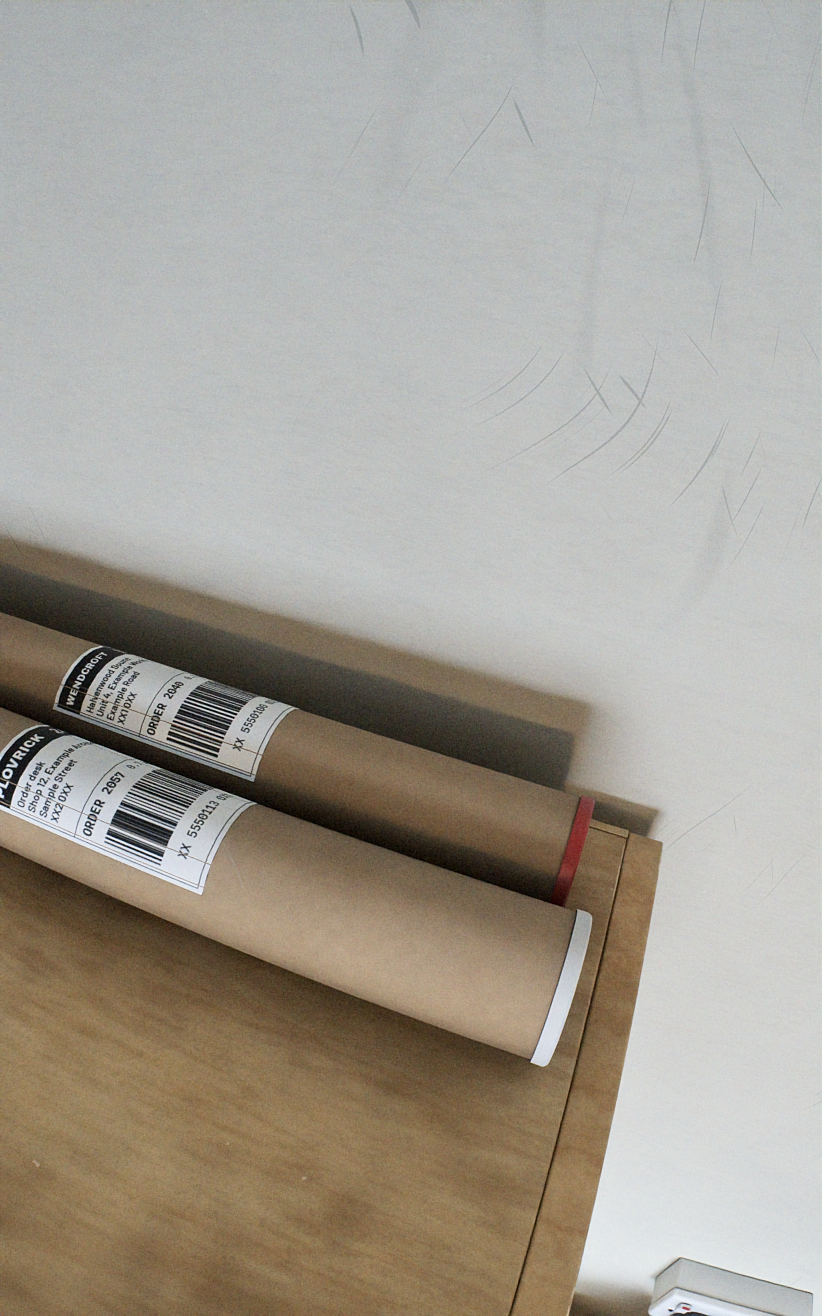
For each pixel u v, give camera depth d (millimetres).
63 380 383
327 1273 228
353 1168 256
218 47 272
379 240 297
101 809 301
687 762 384
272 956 289
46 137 313
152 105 292
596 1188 256
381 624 401
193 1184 245
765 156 238
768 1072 499
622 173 256
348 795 327
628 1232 714
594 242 273
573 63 241
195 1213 238
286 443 361
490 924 275
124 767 317
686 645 350
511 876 313
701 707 365
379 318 315
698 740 375
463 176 274
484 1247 238
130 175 312
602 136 252
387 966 273
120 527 424
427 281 300
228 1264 226
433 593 380
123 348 361
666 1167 614
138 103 293
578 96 247
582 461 320
